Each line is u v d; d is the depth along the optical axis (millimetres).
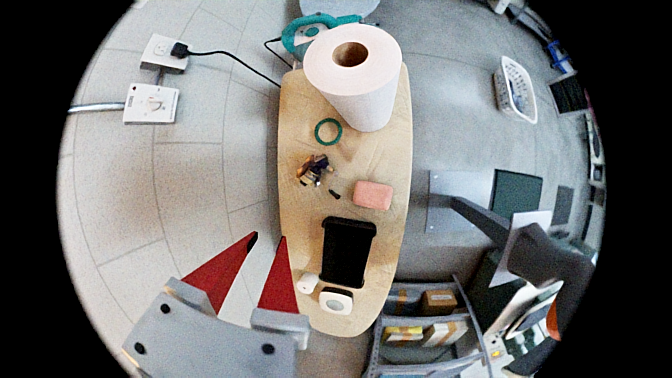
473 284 1020
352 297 456
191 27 127
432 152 1070
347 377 577
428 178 1116
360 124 298
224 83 312
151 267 158
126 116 81
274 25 395
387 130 357
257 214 532
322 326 560
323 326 558
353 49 155
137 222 144
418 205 1177
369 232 381
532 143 644
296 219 477
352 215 423
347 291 468
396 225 392
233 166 412
